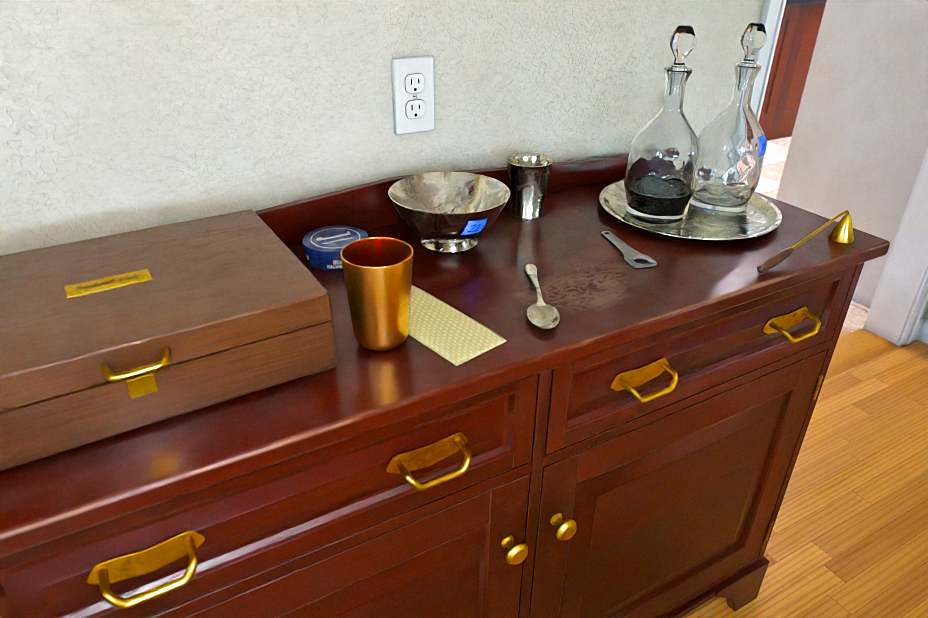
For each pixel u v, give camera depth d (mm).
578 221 1110
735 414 1092
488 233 1063
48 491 574
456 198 1067
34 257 750
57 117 830
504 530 910
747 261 984
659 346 915
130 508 582
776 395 1132
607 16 1167
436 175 1064
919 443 1938
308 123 989
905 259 2291
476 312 847
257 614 746
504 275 936
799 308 1046
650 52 1250
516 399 805
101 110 850
